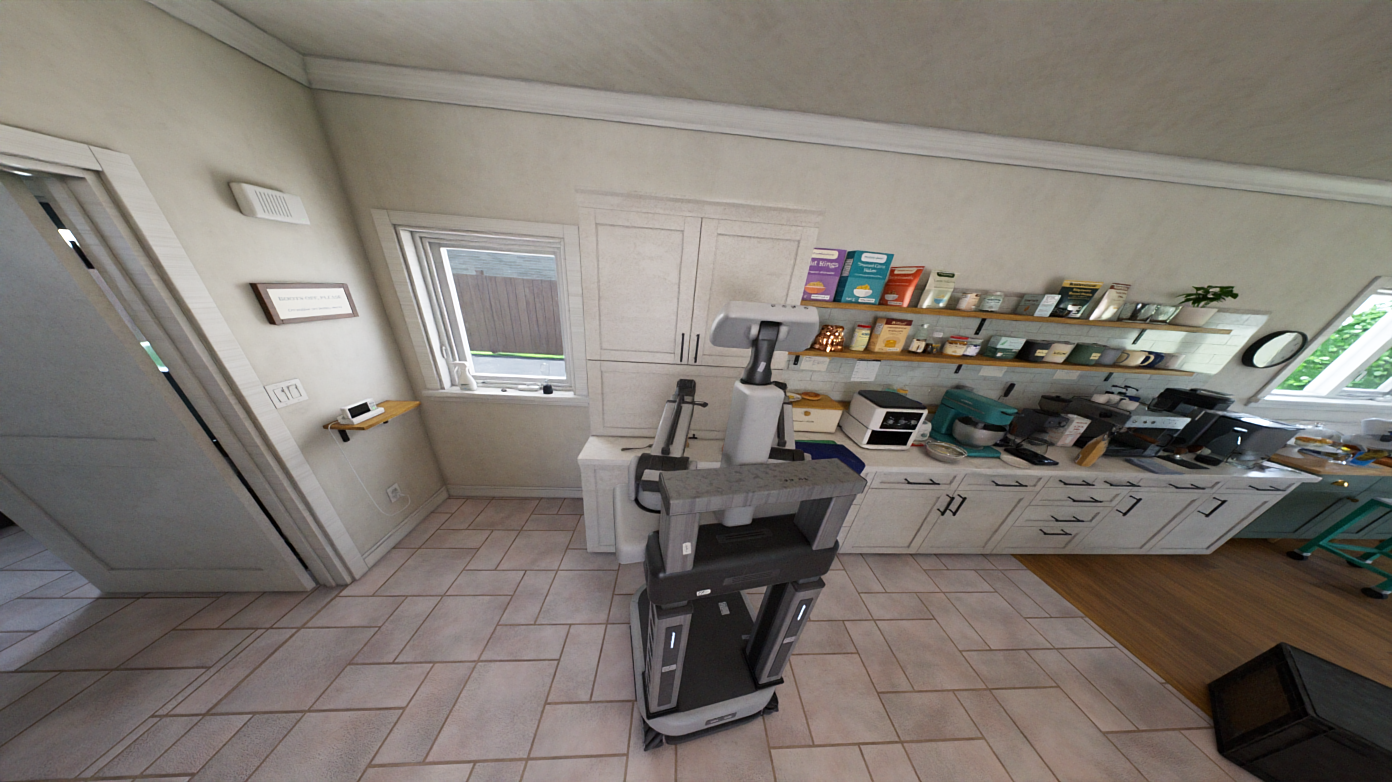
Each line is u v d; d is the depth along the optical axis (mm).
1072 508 1805
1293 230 1720
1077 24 838
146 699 1138
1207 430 1987
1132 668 1462
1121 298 1688
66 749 1013
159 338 993
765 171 1476
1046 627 1623
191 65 970
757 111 1330
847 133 1398
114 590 1465
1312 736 1035
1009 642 1538
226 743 1050
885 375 1995
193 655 1271
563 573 1733
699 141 1412
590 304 1339
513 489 2264
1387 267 1843
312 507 1383
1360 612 1838
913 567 1932
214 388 1088
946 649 1487
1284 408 2294
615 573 1754
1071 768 1128
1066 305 1705
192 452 1151
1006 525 1845
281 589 1520
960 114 1271
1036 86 1081
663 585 724
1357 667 1535
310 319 1315
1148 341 1978
